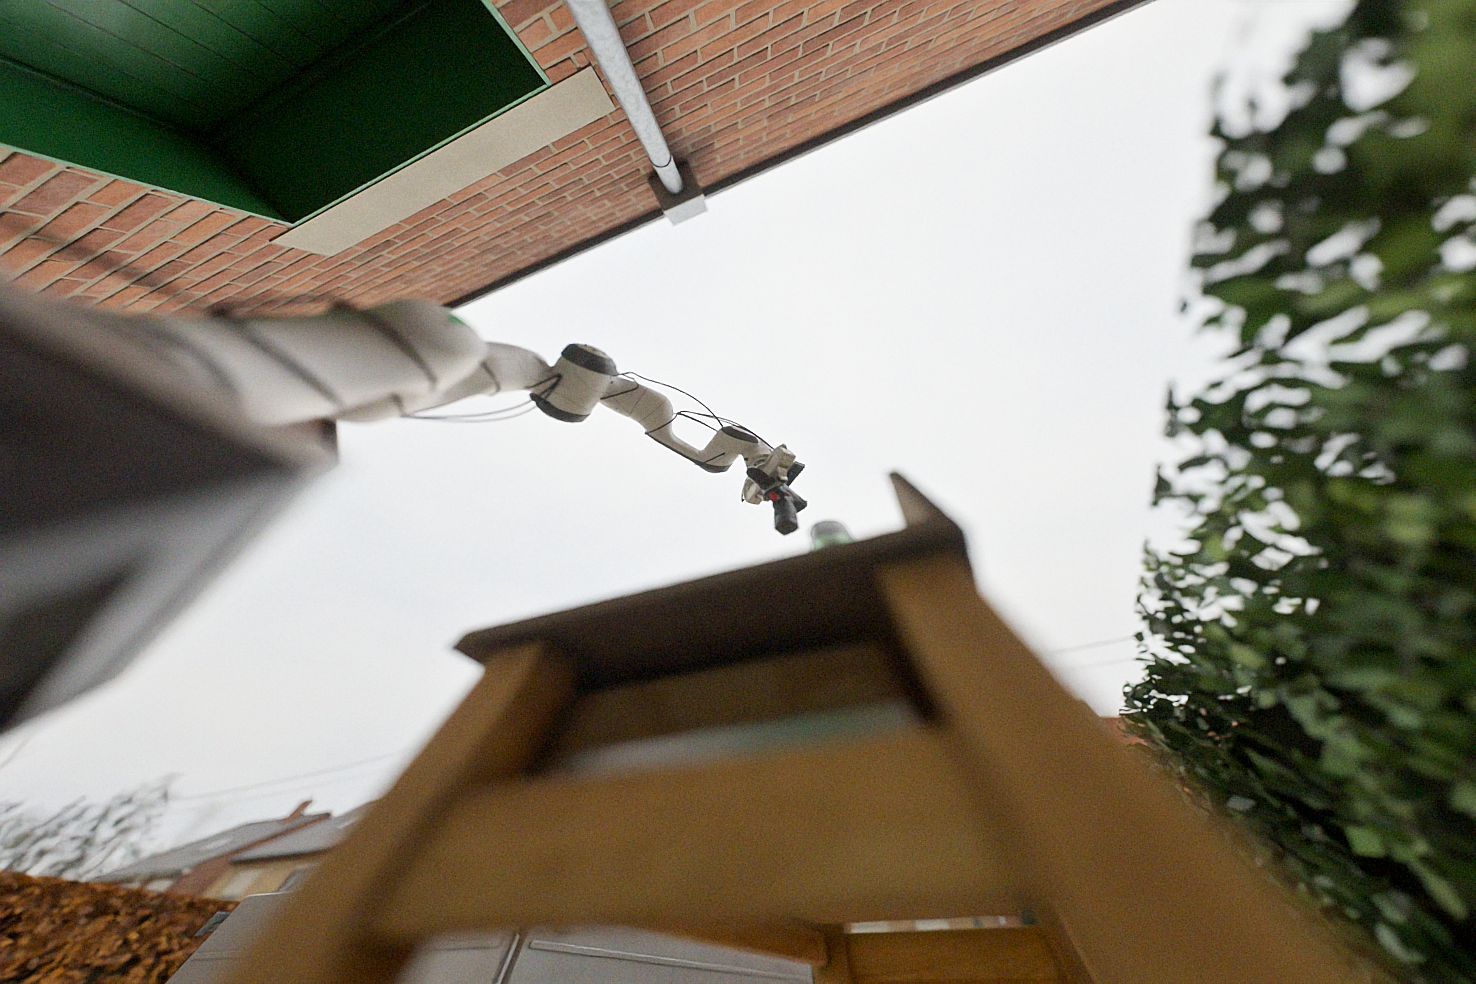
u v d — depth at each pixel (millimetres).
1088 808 123
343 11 835
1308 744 501
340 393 348
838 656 282
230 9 769
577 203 1527
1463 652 292
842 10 1037
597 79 979
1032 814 126
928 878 126
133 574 140
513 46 906
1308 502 307
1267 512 333
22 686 188
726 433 902
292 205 1084
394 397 431
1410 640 306
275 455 142
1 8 666
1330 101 219
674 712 283
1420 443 265
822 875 135
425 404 489
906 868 130
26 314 118
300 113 973
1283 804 550
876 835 140
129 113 870
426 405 495
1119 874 108
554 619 325
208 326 276
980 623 201
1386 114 198
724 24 954
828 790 159
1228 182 276
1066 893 108
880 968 554
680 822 166
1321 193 249
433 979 771
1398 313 232
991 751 146
